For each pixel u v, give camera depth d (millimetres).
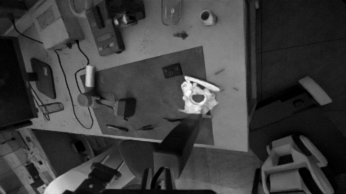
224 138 504
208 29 397
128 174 1579
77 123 934
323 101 794
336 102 906
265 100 999
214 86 439
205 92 464
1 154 1770
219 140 516
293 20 851
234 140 490
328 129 842
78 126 944
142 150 1256
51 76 840
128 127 712
